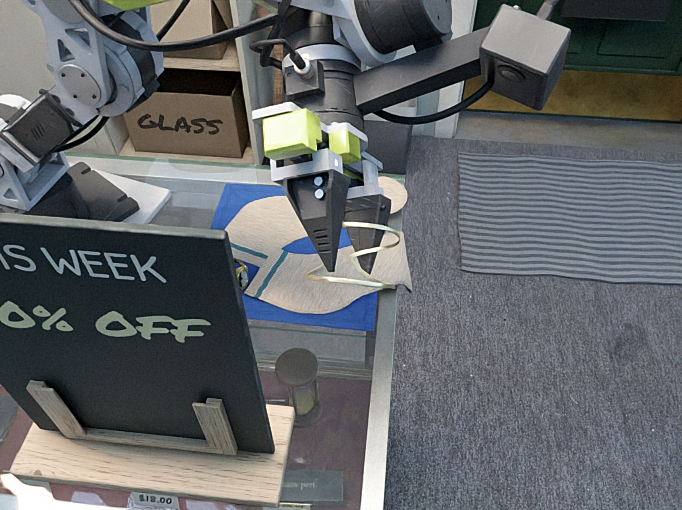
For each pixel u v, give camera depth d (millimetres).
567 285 1900
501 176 2238
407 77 402
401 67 404
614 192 2177
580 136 2399
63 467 528
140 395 475
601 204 2135
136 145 2163
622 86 2325
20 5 1739
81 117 533
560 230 2052
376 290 674
